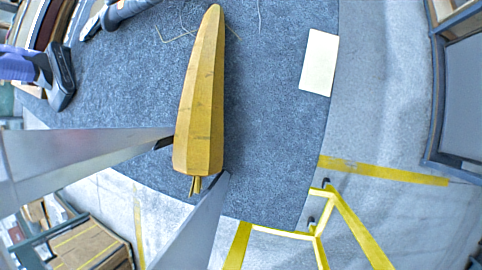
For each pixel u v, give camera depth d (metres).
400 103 0.798
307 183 0.112
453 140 0.538
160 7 0.128
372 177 0.855
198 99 0.095
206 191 0.089
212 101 0.097
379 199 0.845
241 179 0.120
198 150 0.093
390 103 0.814
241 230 0.370
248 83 0.116
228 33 0.117
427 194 0.751
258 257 1.014
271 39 0.112
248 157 0.119
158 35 0.129
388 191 0.830
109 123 0.144
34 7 0.193
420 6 0.679
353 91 0.863
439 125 0.663
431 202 0.738
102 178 1.269
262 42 0.113
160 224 1.154
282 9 0.109
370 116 0.847
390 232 0.821
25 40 0.158
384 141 0.833
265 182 0.117
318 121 0.109
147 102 0.133
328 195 0.719
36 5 0.192
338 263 0.903
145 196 1.164
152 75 0.131
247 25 0.115
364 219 0.867
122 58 0.138
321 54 0.106
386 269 0.223
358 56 0.842
